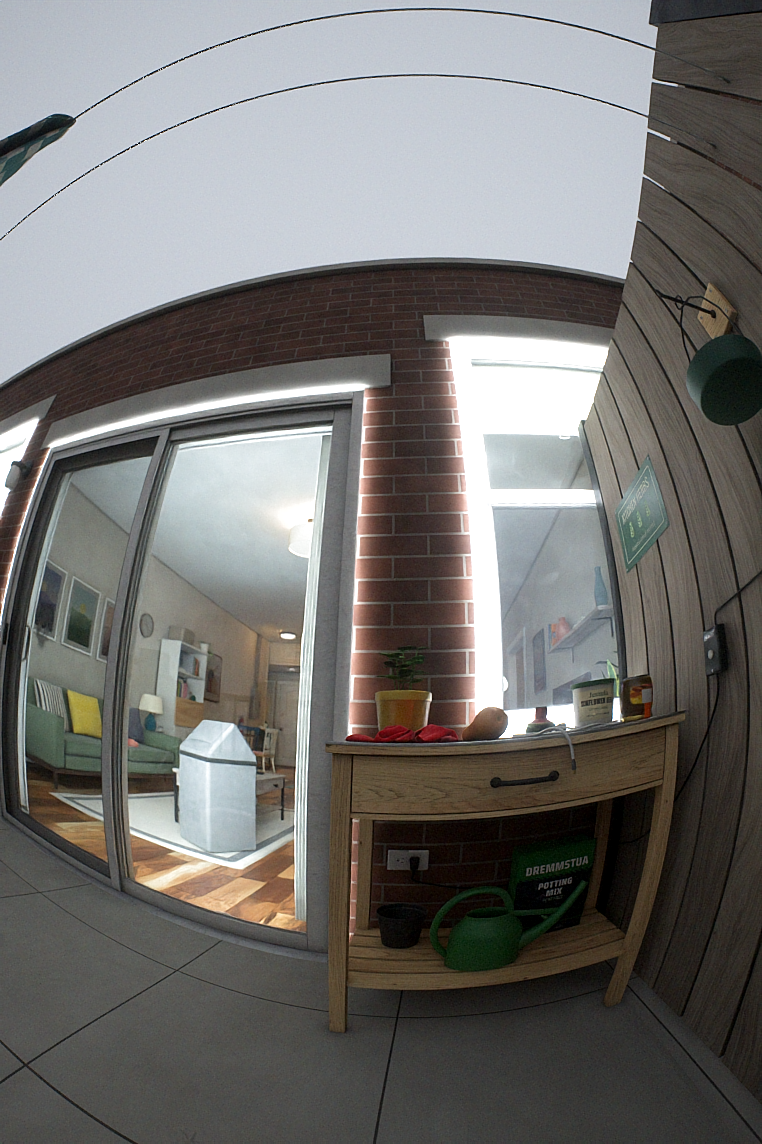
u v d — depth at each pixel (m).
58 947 0.416
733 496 0.558
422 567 1.350
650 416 0.889
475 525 1.387
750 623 0.498
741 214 0.256
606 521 1.265
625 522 1.108
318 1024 0.451
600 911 0.770
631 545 1.071
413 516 1.422
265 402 1.724
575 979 0.526
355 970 0.583
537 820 0.993
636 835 0.762
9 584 1.581
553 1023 0.350
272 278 2.108
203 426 1.769
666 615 0.852
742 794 0.398
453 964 0.567
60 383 2.186
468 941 0.588
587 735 0.676
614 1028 0.249
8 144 0.151
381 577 1.354
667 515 0.848
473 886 0.931
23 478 1.861
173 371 1.928
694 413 0.662
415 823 1.046
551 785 0.662
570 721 1.104
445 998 0.581
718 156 0.214
